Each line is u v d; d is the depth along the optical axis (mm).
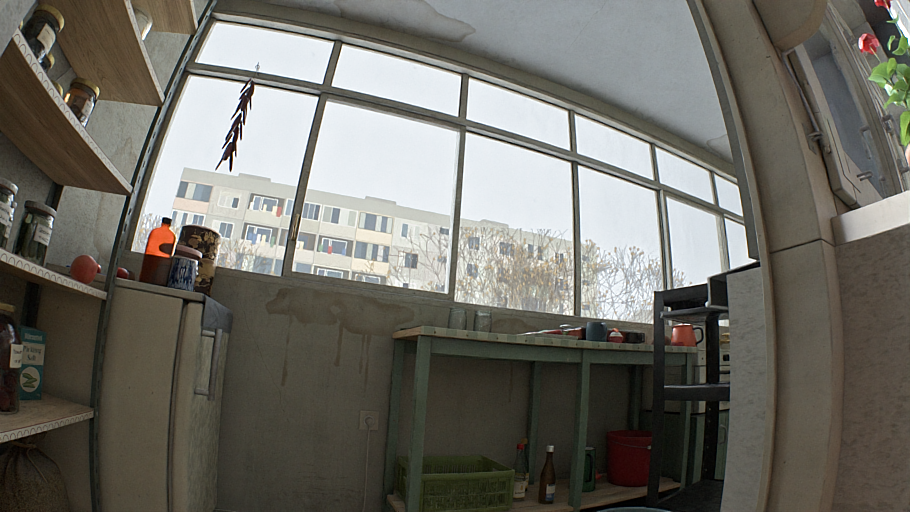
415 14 2066
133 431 874
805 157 350
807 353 320
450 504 1463
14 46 341
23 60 379
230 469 1429
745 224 457
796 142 357
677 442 1845
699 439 1750
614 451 1812
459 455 1787
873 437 245
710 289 514
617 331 1797
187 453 927
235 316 1588
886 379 249
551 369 2055
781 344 353
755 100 414
